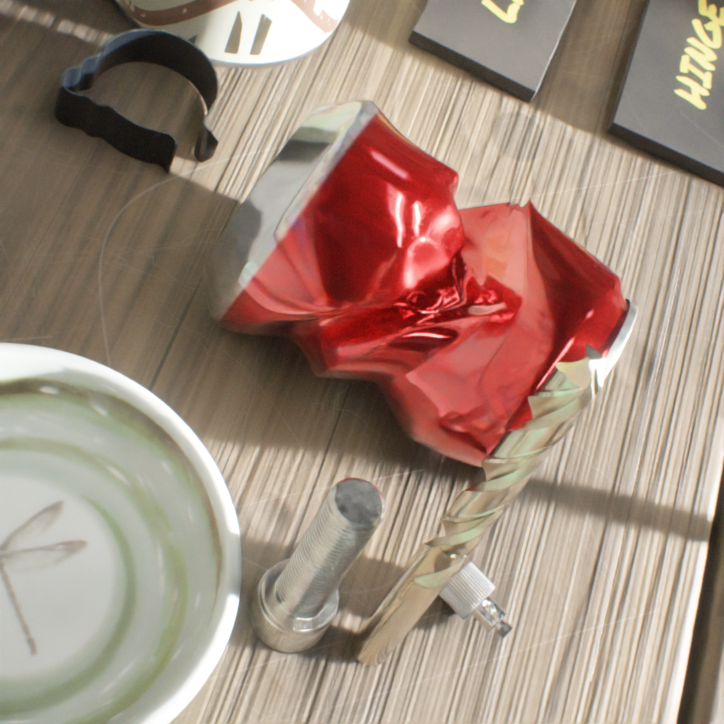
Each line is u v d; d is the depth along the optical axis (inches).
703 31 19.70
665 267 17.75
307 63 17.80
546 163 18.06
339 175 14.03
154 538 13.74
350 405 15.57
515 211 15.40
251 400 15.27
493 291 14.73
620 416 16.47
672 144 18.50
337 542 12.50
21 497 13.69
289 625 13.63
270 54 17.34
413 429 14.75
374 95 17.84
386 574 14.71
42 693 12.81
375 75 18.00
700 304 17.61
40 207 15.73
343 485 12.44
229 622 13.00
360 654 14.04
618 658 14.96
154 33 16.74
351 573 14.61
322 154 14.07
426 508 15.21
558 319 14.29
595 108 18.76
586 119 18.62
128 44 16.76
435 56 18.44
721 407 16.93
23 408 13.92
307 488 14.94
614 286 14.81
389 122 14.82
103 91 16.73
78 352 14.99
